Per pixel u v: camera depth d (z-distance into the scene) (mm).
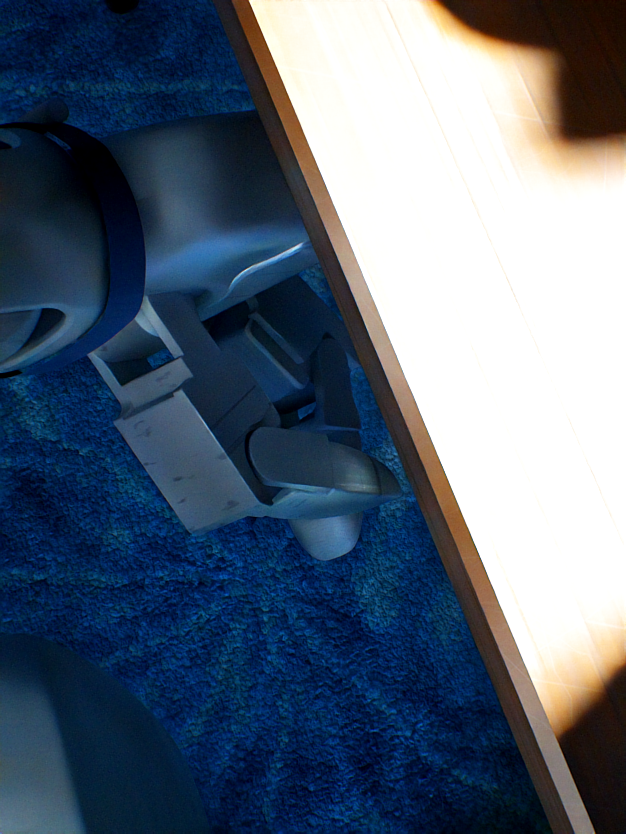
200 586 1296
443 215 388
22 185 487
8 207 481
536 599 365
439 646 1288
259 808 1253
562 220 389
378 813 1254
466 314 382
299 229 530
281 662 1282
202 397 528
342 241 387
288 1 402
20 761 549
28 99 1401
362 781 1260
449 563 381
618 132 395
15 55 1411
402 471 1324
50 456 1320
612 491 372
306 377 602
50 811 547
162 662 1280
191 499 542
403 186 390
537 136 394
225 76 1411
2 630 1283
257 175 524
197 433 529
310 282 1364
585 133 395
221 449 528
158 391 537
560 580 366
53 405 1331
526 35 401
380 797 1257
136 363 548
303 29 400
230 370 538
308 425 602
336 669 1281
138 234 504
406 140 393
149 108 1401
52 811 547
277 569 1301
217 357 536
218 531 1308
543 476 372
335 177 390
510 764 1266
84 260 494
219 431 529
